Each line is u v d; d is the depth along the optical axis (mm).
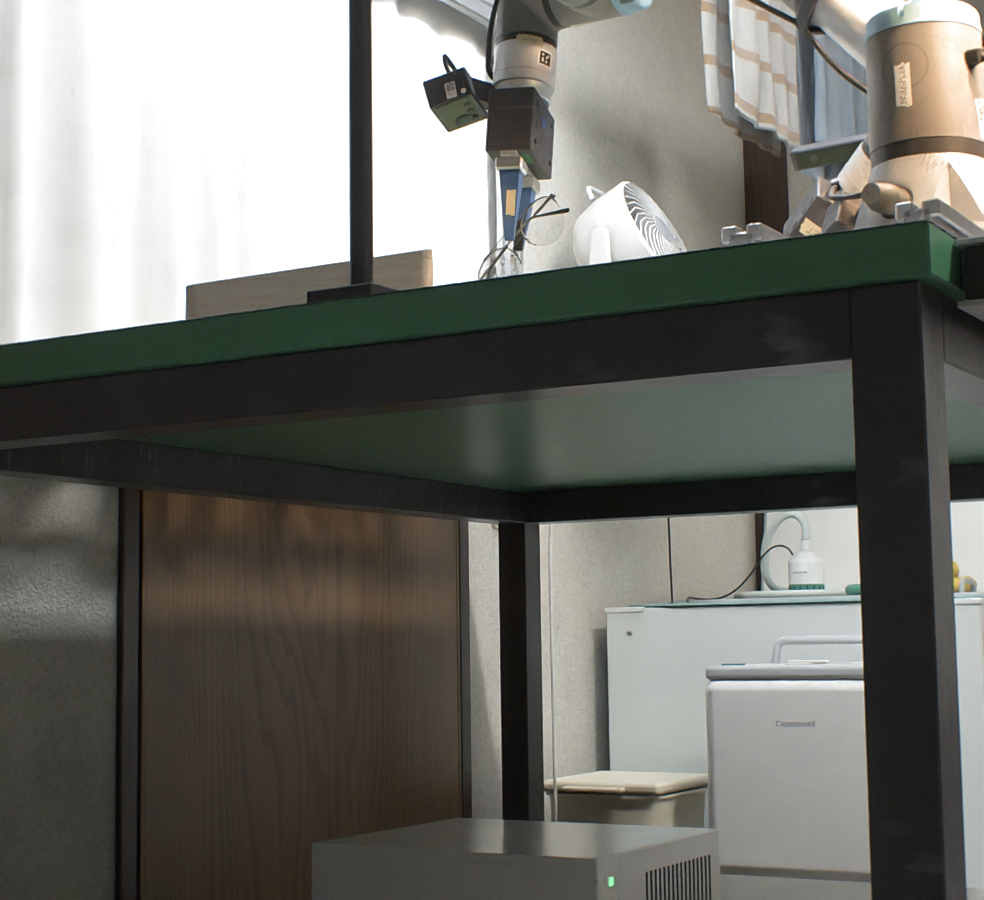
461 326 1230
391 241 2445
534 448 1991
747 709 2633
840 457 2141
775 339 1120
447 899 1706
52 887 1922
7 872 1867
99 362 1400
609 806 2706
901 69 1359
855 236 1089
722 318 1140
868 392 1085
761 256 1119
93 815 1984
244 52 2184
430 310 1244
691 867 1805
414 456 2058
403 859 1735
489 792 2736
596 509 2509
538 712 2561
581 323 1193
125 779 2022
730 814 2630
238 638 2218
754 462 2186
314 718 2344
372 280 1323
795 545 3676
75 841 1957
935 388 1088
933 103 1348
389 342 1273
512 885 1671
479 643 2742
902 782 1051
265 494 2048
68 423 1425
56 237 1893
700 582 3494
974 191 1333
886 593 1067
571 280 1188
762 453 2081
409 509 2307
